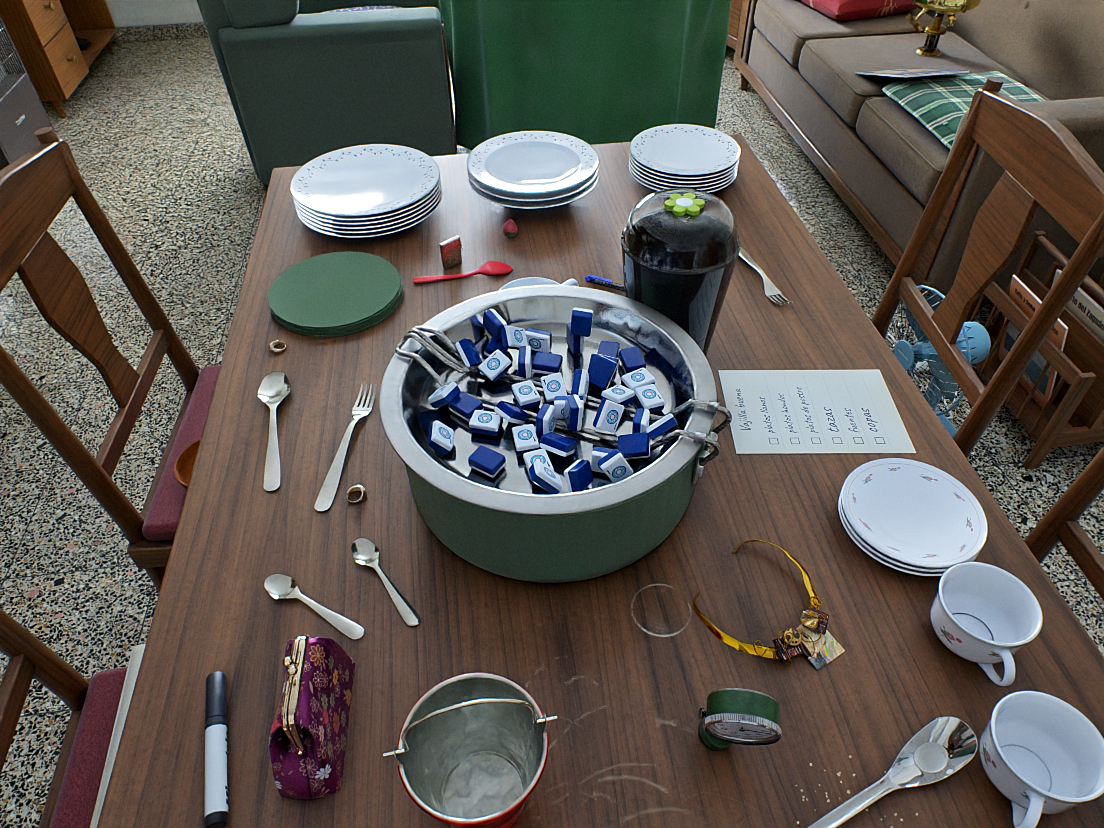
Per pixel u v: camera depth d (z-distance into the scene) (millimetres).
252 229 2735
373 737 680
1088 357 1806
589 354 880
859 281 2464
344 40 2446
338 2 2921
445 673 722
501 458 746
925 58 2660
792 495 868
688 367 808
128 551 1236
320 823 630
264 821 632
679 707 696
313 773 627
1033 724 657
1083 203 1047
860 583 785
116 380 1238
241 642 747
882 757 662
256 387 1009
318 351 1059
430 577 797
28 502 1858
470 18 2549
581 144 1360
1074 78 2407
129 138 3270
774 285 1145
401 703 701
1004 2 2687
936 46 2668
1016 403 1941
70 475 1918
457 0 2528
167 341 1414
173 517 1237
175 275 2537
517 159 1369
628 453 747
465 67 2683
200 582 796
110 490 1169
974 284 1277
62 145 1174
